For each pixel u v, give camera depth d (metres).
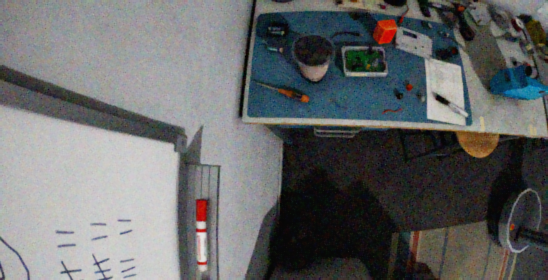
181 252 0.316
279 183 1.388
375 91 0.563
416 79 0.547
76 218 0.138
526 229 0.774
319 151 1.437
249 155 0.764
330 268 1.147
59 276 0.100
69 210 0.131
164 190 0.292
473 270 1.085
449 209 1.221
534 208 0.827
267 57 0.628
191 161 0.391
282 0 0.643
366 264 1.275
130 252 0.207
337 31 0.605
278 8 0.652
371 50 0.555
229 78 0.557
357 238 1.315
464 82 0.518
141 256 0.225
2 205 0.061
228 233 0.569
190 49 0.360
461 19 0.531
